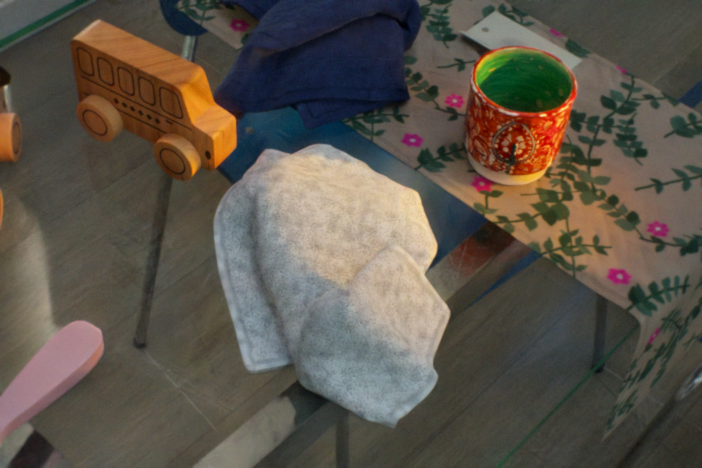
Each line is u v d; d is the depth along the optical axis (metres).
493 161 0.980
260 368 0.863
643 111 1.075
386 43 1.050
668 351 1.035
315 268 0.888
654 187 1.012
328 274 0.889
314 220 0.909
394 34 1.053
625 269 0.948
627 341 1.834
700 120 1.071
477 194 0.996
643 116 1.071
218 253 0.928
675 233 0.975
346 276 0.894
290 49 1.054
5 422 0.795
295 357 0.858
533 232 0.970
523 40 1.131
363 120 1.048
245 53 1.034
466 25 1.144
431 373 0.851
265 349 0.874
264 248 0.905
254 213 0.923
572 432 1.720
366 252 0.904
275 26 1.049
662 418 1.322
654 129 1.060
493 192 0.998
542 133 0.953
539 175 1.008
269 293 0.895
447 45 1.123
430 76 1.092
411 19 1.064
